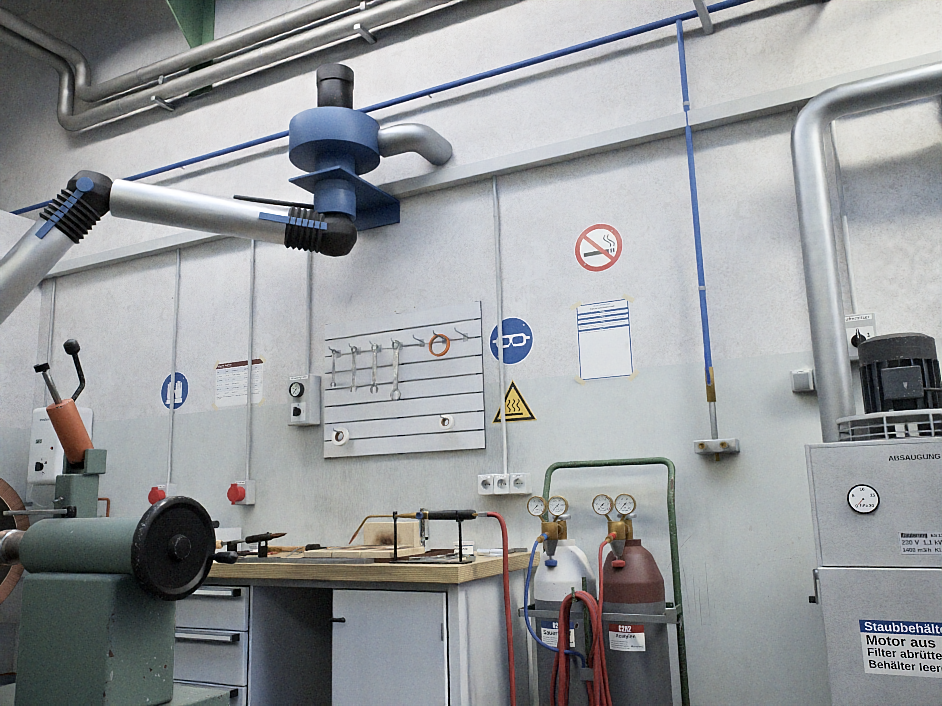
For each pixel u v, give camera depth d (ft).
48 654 4.299
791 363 8.711
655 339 9.448
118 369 13.680
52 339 14.627
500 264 10.568
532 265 10.348
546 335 10.103
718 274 9.226
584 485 9.568
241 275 12.697
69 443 5.739
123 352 13.689
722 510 8.801
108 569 4.330
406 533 9.782
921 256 8.291
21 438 14.324
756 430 8.769
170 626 4.464
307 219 10.376
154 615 4.376
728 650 8.551
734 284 9.125
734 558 8.667
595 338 9.792
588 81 10.392
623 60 10.208
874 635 6.110
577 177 10.249
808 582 8.300
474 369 10.449
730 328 9.069
